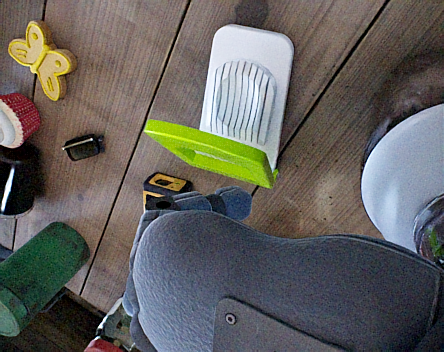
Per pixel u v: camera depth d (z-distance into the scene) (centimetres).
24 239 63.2
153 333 11.5
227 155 25.7
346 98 32.8
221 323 9.3
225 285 9.2
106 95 42.1
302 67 32.8
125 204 49.8
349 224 39.0
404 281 7.7
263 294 8.7
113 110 42.8
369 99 32.2
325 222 39.9
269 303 8.6
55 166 51.2
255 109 33.5
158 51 37.1
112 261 57.2
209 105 34.8
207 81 35.3
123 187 48.4
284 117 35.7
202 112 37.2
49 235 54.4
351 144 34.7
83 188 51.3
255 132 34.1
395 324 7.5
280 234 42.9
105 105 42.8
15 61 44.5
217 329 9.4
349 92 32.5
